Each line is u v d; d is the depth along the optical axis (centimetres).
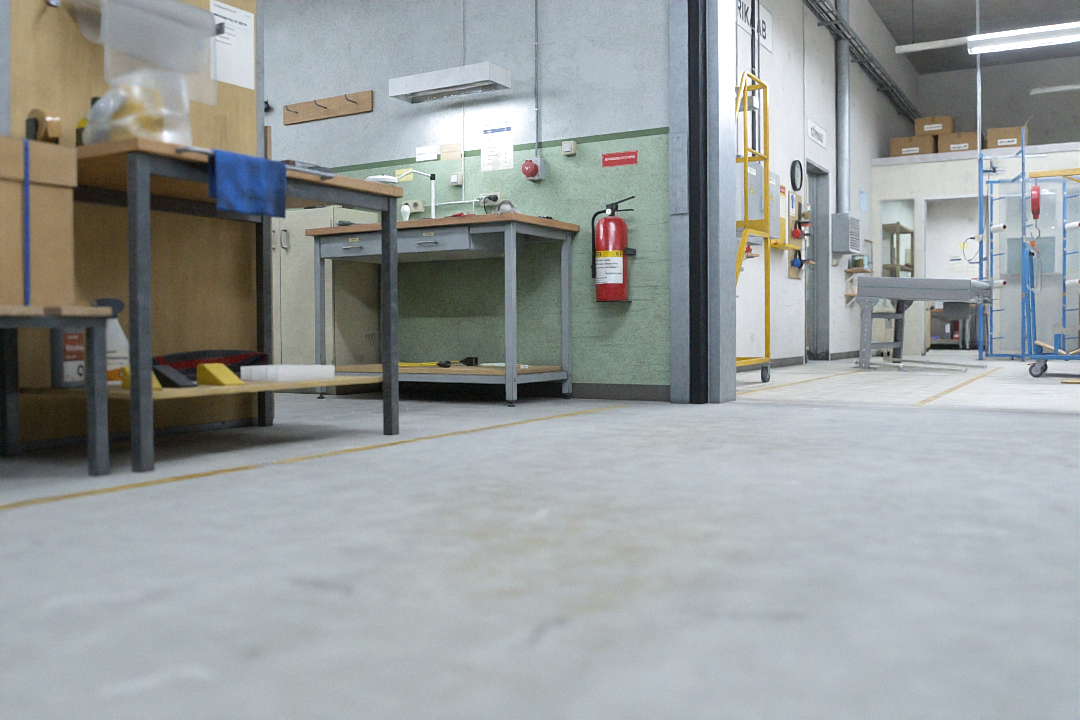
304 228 536.1
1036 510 182.7
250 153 358.0
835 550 152.0
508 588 131.3
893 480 221.4
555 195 500.2
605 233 466.0
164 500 200.4
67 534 166.2
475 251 465.5
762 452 274.3
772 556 148.5
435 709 89.0
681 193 452.8
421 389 546.7
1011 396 488.0
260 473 238.9
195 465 253.4
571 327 492.5
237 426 353.8
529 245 509.1
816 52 1001.0
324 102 577.5
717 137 452.6
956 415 384.4
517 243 491.7
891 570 138.9
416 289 548.0
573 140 493.9
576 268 495.1
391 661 102.2
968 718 85.3
